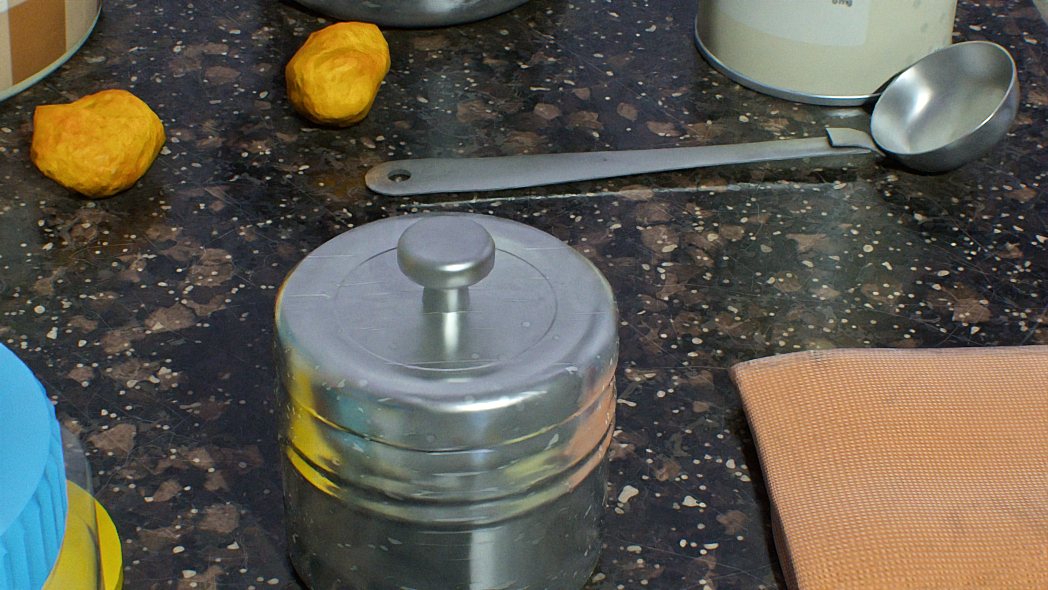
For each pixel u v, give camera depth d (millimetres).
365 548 550
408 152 758
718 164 747
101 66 804
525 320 548
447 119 777
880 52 779
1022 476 604
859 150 751
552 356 535
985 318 685
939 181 750
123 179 725
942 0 784
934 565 573
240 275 697
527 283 561
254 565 588
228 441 630
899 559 574
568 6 847
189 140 763
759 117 782
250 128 770
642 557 593
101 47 815
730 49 798
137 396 646
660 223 725
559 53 817
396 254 571
